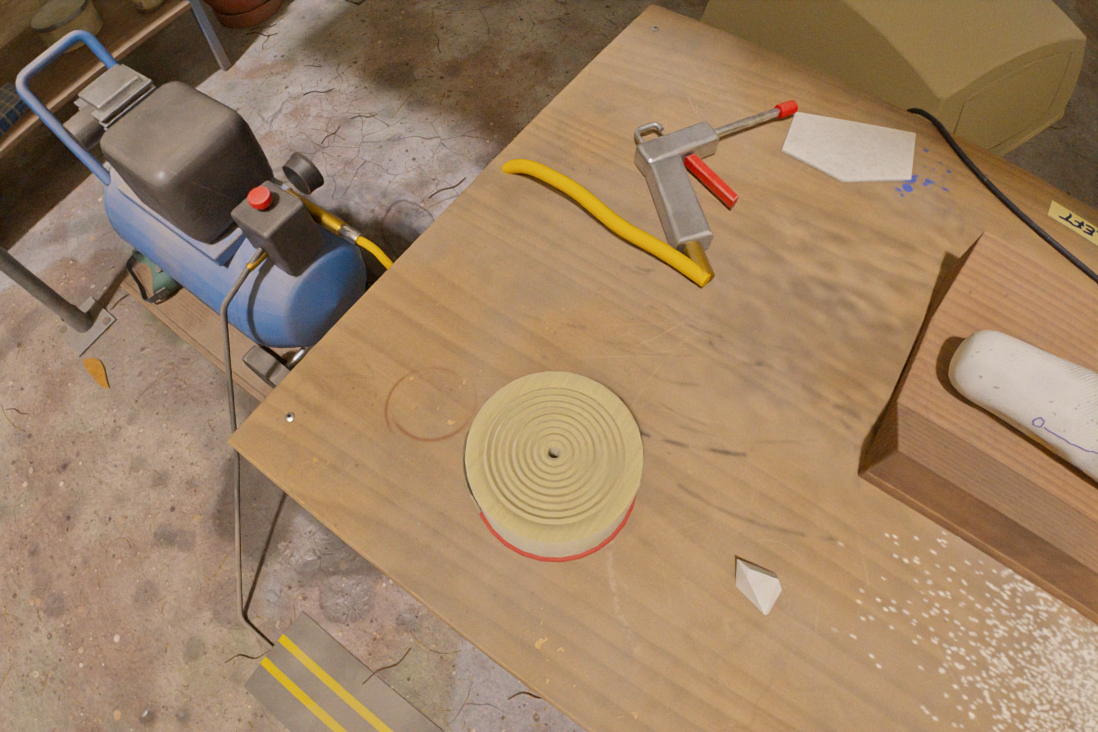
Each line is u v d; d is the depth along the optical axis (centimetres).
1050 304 42.9
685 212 50.3
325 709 105.8
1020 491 38.0
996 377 38.6
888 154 55.6
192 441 130.8
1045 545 34.2
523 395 37.5
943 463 37.5
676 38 64.4
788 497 42.0
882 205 53.3
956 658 36.6
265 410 46.3
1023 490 38.3
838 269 50.3
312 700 106.5
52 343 143.7
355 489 43.3
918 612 38.1
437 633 112.1
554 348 47.8
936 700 35.6
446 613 39.4
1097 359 41.8
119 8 166.3
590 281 50.6
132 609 114.7
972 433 41.8
